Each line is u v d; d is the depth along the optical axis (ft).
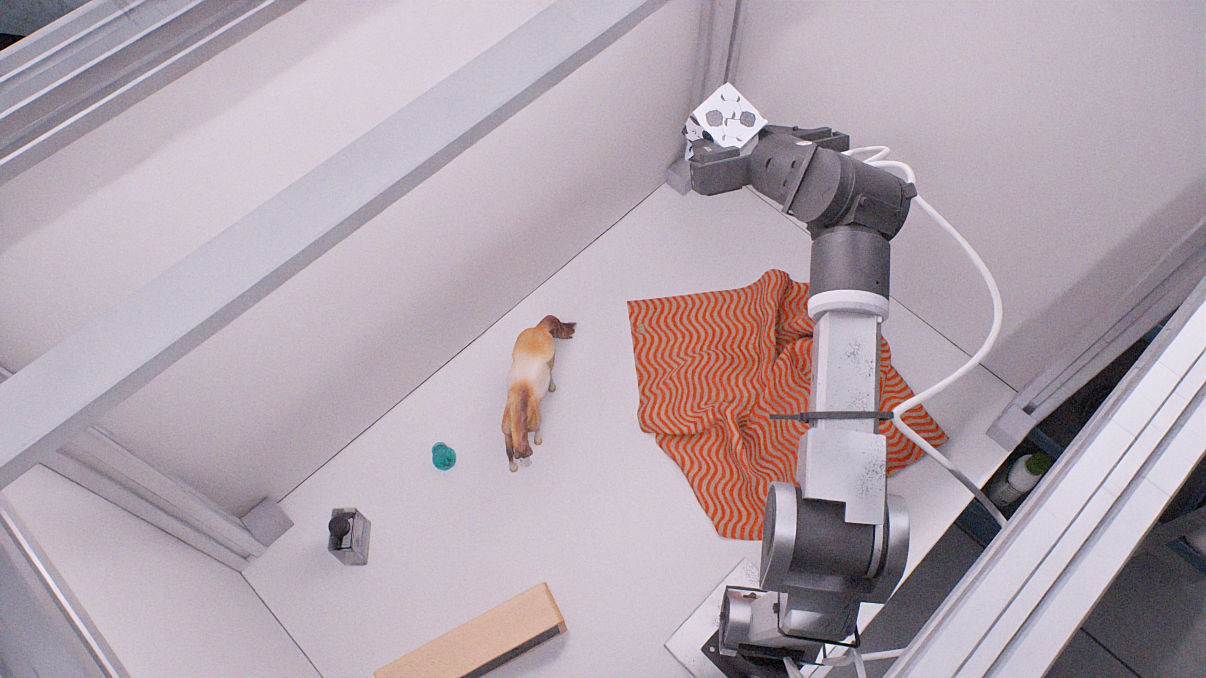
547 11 1.578
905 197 2.117
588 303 3.861
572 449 3.545
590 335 3.787
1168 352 1.317
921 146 3.145
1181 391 1.319
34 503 1.901
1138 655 5.390
